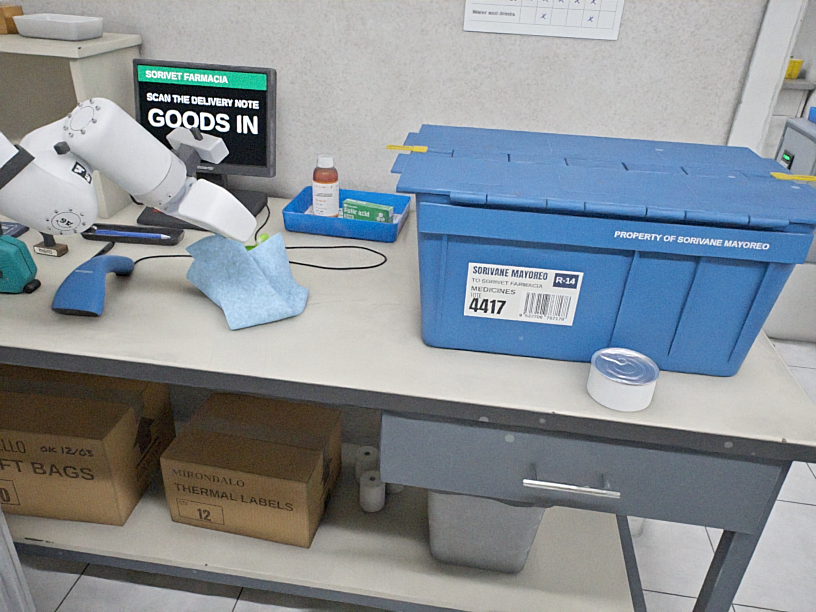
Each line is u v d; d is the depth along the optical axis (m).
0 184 0.672
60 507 1.494
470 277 0.877
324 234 1.309
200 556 1.442
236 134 1.324
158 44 1.383
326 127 1.416
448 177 0.856
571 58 1.282
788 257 0.803
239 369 0.887
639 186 0.860
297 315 1.024
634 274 0.850
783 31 1.201
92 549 1.451
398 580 1.410
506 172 0.888
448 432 0.890
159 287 1.085
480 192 0.810
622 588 1.421
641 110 1.309
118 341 0.934
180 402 1.848
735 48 1.235
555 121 1.342
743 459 0.843
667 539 1.824
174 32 1.367
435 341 0.948
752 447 0.818
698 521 0.901
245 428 1.524
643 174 0.911
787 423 0.839
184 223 1.300
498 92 1.331
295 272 1.159
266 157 1.332
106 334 0.949
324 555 1.459
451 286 0.893
